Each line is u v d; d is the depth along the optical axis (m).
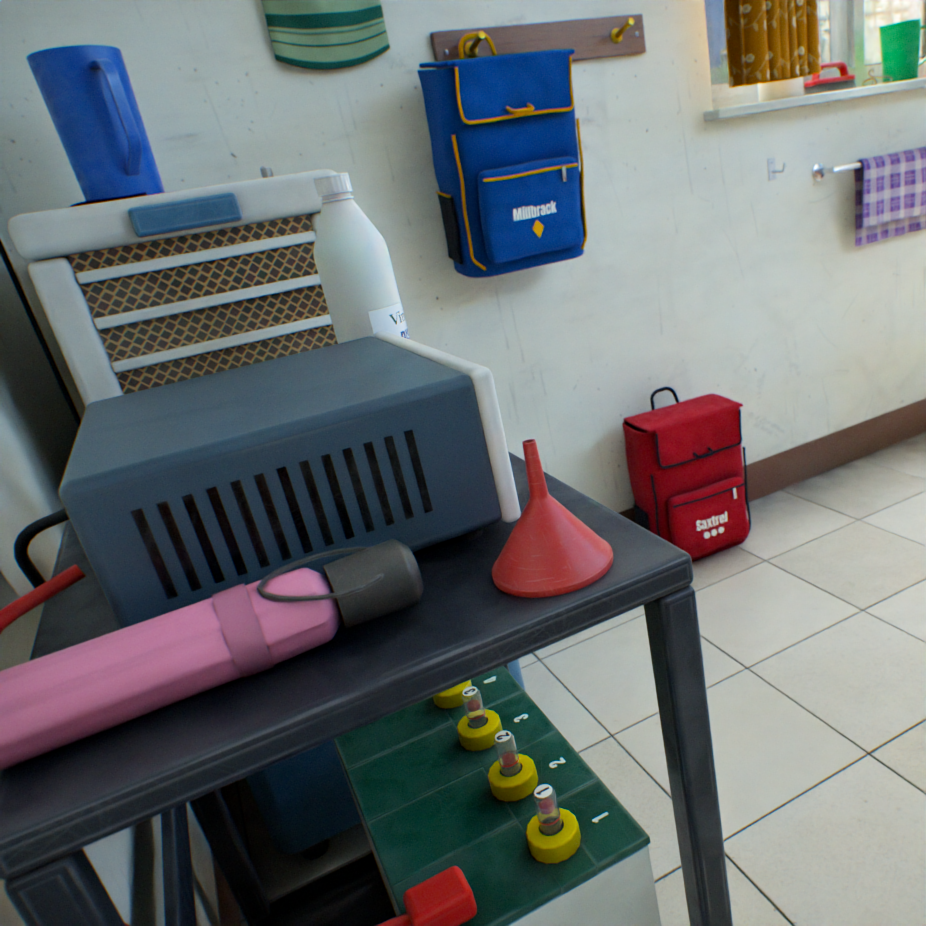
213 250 0.887
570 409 1.819
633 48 1.625
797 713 1.352
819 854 1.084
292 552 0.515
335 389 0.563
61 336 0.842
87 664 0.415
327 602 0.465
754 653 1.529
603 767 1.306
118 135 1.084
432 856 0.626
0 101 1.197
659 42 1.667
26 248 0.804
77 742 0.431
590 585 0.502
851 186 2.023
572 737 1.387
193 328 0.908
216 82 1.319
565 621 0.488
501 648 0.471
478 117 1.354
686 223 1.824
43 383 1.139
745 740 1.312
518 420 1.764
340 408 0.509
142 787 0.393
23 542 0.643
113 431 0.550
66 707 0.408
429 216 1.545
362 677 0.446
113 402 0.652
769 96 1.814
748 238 1.918
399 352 0.658
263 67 1.344
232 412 0.546
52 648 0.539
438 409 0.534
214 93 1.322
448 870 0.572
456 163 1.396
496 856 0.615
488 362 1.690
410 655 0.459
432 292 1.591
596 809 0.644
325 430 0.502
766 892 1.042
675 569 0.518
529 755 0.717
